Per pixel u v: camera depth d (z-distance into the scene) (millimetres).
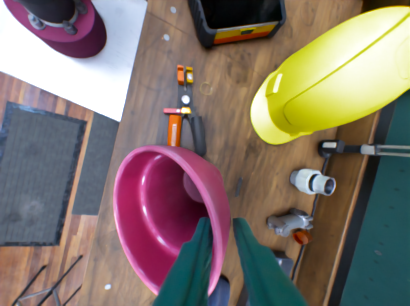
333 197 329
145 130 205
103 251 203
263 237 310
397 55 127
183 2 204
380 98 144
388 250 237
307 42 292
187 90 207
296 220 287
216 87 235
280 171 306
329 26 309
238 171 268
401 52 126
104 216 199
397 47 124
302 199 341
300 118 199
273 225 287
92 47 266
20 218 825
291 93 197
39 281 892
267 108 249
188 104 210
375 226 258
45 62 260
